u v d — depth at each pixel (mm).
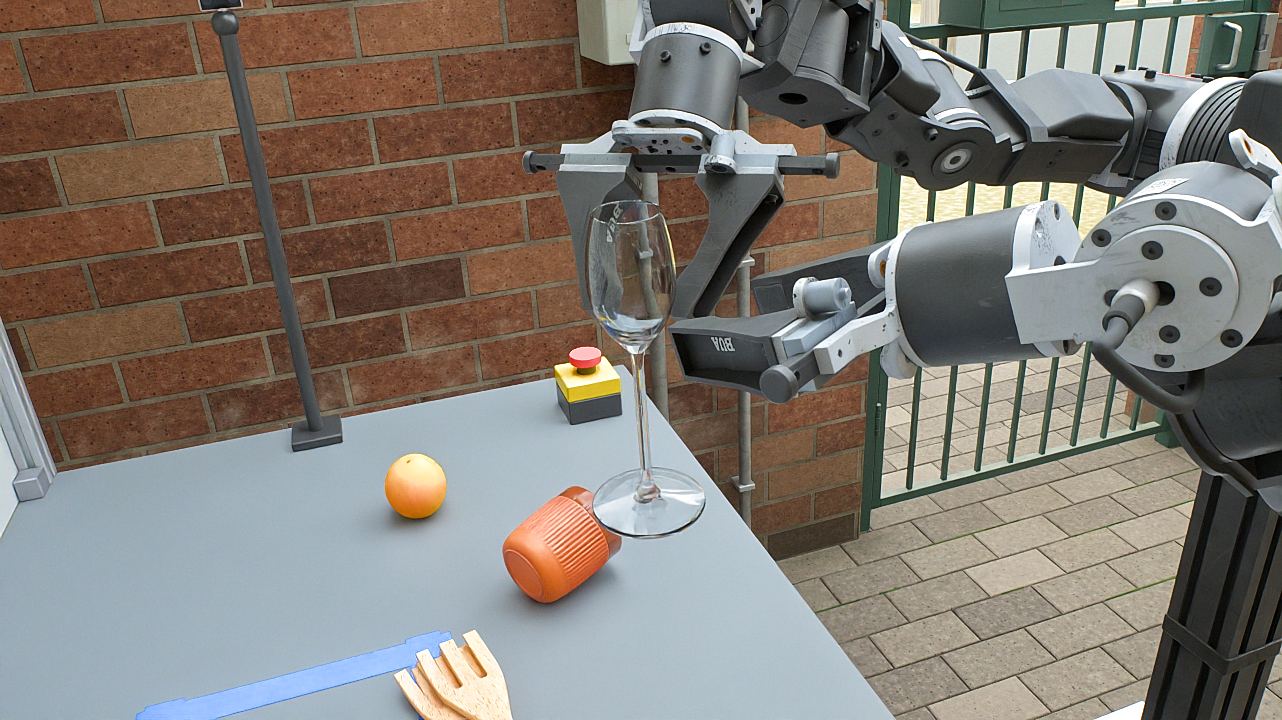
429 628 827
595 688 751
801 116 592
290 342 1099
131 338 1486
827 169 463
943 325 335
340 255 1545
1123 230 284
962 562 2089
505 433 1144
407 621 837
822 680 745
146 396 1529
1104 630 1865
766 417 1962
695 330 388
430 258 1597
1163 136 685
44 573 929
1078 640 1844
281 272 1062
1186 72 2243
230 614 858
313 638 822
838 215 1828
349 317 1590
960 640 1865
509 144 1565
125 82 1345
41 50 1295
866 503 2180
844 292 337
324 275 1549
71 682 785
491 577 889
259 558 935
